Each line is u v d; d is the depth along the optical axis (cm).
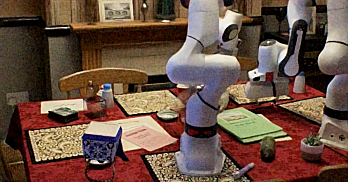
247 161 176.9
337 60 177.0
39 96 343.0
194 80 164.3
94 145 149.8
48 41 296.4
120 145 154.3
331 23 182.8
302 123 213.6
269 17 388.2
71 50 302.8
